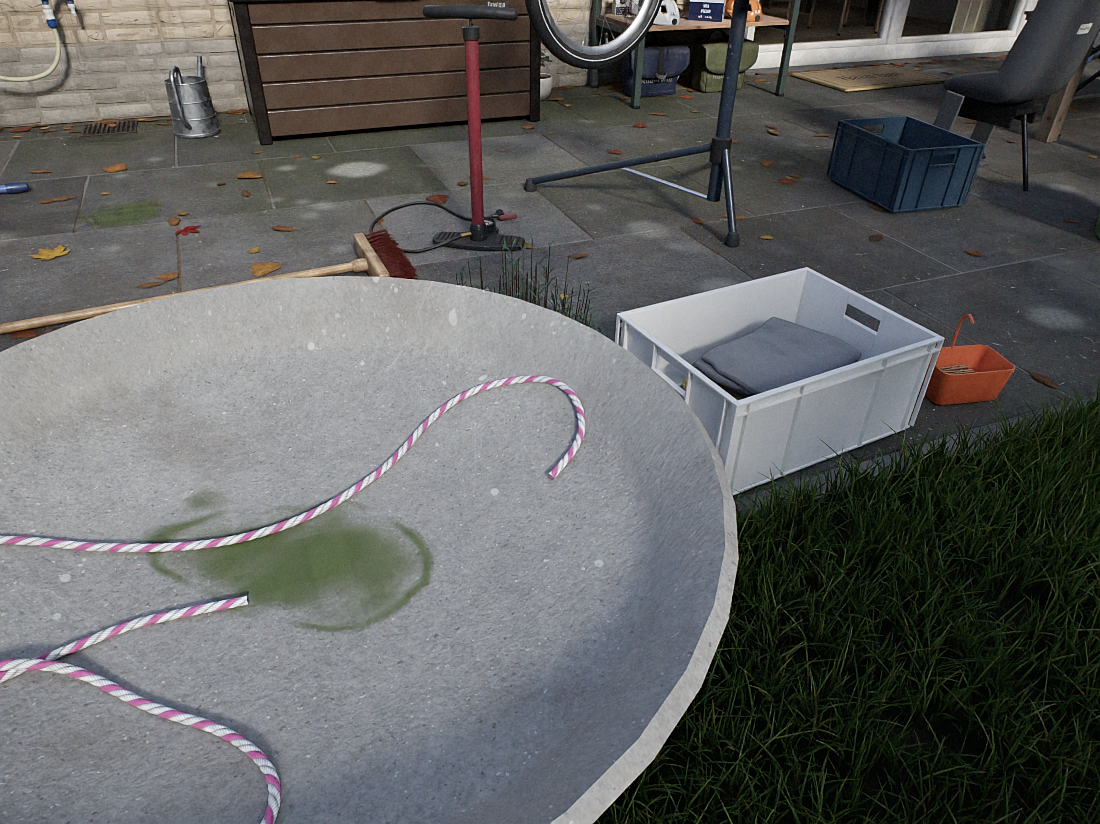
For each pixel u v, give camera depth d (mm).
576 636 349
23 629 361
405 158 3044
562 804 244
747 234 2431
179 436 484
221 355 534
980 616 1160
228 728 321
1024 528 1321
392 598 387
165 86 3470
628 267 2206
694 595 323
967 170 2582
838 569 1183
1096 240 2437
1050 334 1909
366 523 432
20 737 312
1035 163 3125
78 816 282
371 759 306
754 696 987
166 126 3380
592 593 371
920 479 1429
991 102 2689
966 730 1001
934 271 2216
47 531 413
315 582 394
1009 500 1262
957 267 2242
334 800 289
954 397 1620
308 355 546
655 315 1523
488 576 399
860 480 1351
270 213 2516
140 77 3414
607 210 2591
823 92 4168
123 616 375
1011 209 2668
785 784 937
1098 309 2029
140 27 3318
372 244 2156
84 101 3381
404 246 2307
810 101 3984
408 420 506
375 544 417
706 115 3702
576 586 377
